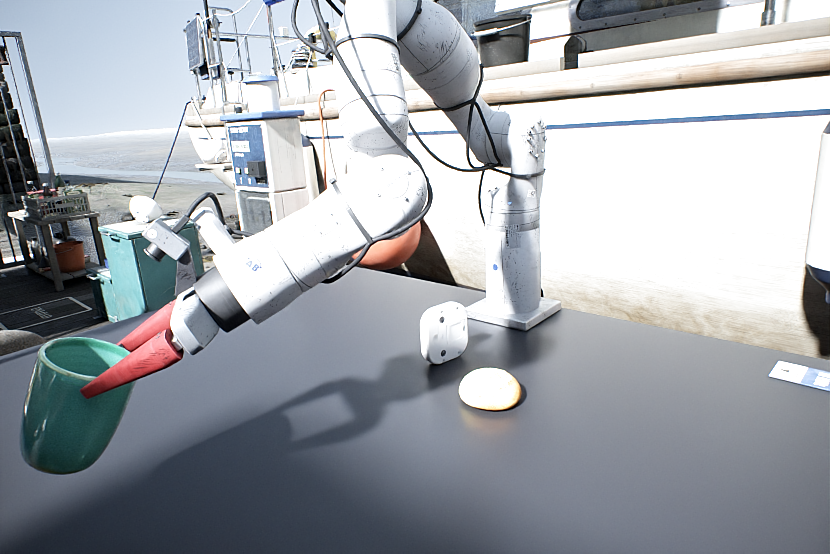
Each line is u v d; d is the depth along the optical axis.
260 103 2.073
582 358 0.783
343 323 0.973
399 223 0.499
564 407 0.659
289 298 0.502
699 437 0.585
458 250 2.328
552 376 0.736
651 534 0.458
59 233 4.473
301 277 0.495
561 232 1.885
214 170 4.360
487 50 1.933
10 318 3.436
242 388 0.757
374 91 0.519
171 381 0.791
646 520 0.474
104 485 0.567
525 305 0.920
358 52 0.524
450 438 0.611
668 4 1.865
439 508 0.504
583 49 1.968
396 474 0.555
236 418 0.680
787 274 1.468
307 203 2.218
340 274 0.519
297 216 0.502
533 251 0.901
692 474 0.528
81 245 4.159
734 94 1.372
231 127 2.176
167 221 2.978
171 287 2.888
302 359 0.837
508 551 0.450
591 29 2.044
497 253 0.905
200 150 4.357
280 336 0.932
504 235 0.888
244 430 0.653
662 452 0.564
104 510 0.529
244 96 3.704
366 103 0.479
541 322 0.922
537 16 2.190
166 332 0.440
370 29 0.527
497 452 0.581
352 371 0.787
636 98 1.537
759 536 0.449
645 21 1.912
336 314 1.020
